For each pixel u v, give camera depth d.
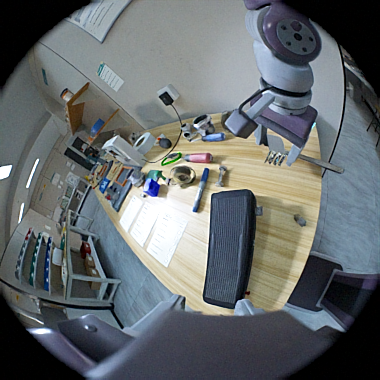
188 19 0.137
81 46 0.198
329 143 0.285
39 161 2.706
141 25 0.163
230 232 0.217
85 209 4.361
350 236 0.404
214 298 0.184
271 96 0.094
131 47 0.276
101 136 1.657
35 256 0.833
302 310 0.326
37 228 1.494
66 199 4.691
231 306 0.162
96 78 0.490
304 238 0.174
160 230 0.387
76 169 4.870
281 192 0.243
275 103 0.104
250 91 0.344
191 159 0.421
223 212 0.238
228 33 0.161
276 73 0.065
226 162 0.367
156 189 0.477
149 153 0.684
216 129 0.463
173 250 0.330
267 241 0.219
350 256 0.331
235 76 0.314
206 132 0.453
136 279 1.424
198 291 0.242
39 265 0.877
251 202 0.239
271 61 0.056
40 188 3.467
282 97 0.086
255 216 0.240
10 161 0.746
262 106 0.102
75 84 0.551
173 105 0.598
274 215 0.233
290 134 0.128
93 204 3.820
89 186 5.081
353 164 0.520
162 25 0.169
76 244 2.323
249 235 0.202
